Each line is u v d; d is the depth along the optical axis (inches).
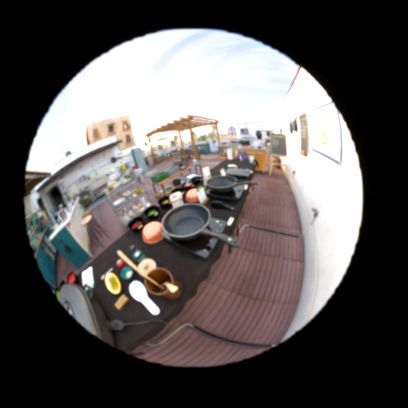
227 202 37.97
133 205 87.96
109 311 8.48
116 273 18.51
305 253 29.47
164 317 10.33
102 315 5.89
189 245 22.56
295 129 50.70
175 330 18.23
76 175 130.86
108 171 197.16
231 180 43.22
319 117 13.12
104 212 114.02
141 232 31.85
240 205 35.50
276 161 132.46
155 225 30.08
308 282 15.00
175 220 29.93
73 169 121.46
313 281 12.23
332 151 12.64
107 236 69.75
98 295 11.22
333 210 14.91
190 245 22.52
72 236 38.82
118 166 216.13
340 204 10.54
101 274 17.27
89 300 6.55
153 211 40.06
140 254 20.46
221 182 46.11
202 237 23.93
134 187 173.84
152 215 35.11
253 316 18.18
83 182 148.66
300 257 30.44
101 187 189.10
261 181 108.93
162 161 375.09
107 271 18.57
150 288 12.50
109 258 22.64
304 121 31.41
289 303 14.88
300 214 51.29
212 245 21.47
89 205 154.10
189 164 235.82
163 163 326.67
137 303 12.42
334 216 13.69
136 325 7.57
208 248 21.01
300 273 23.66
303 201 48.24
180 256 22.84
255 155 117.04
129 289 15.16
